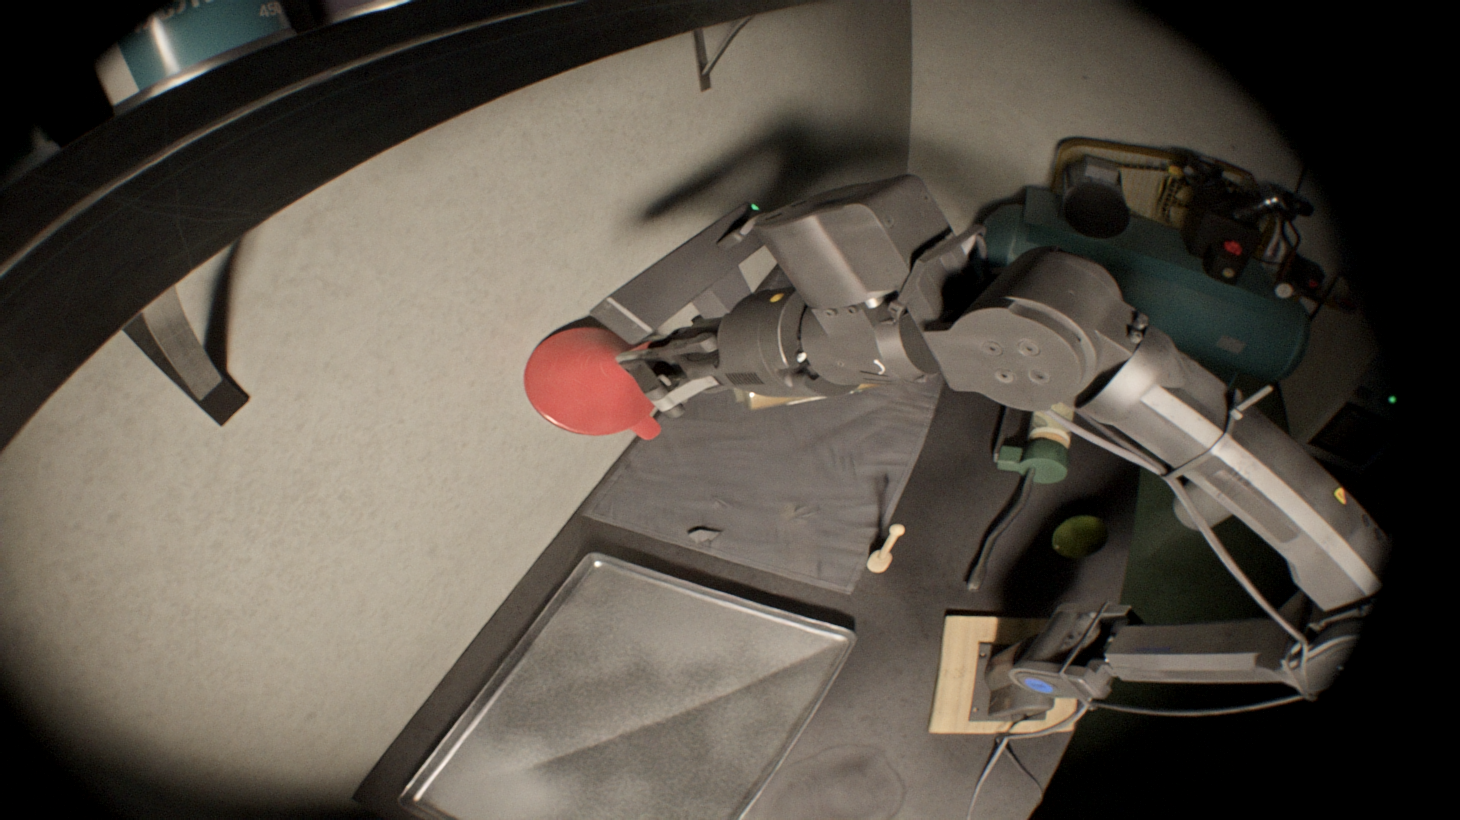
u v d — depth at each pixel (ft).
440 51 0.290
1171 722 3.371
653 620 2.055
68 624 0.734
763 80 2.327
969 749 1.585
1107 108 4.341
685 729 1.772
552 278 1.738
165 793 0.921
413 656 1.801
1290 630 0.598
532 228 1.564
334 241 1.062
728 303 1.115
